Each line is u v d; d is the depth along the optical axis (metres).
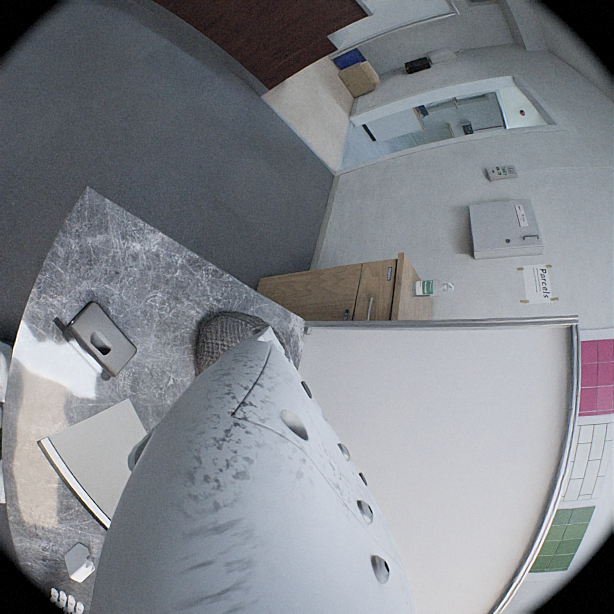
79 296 0.374
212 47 1.223
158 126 1.100
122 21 0.696
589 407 0.543
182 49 1.103
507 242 1.030
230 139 1.469
